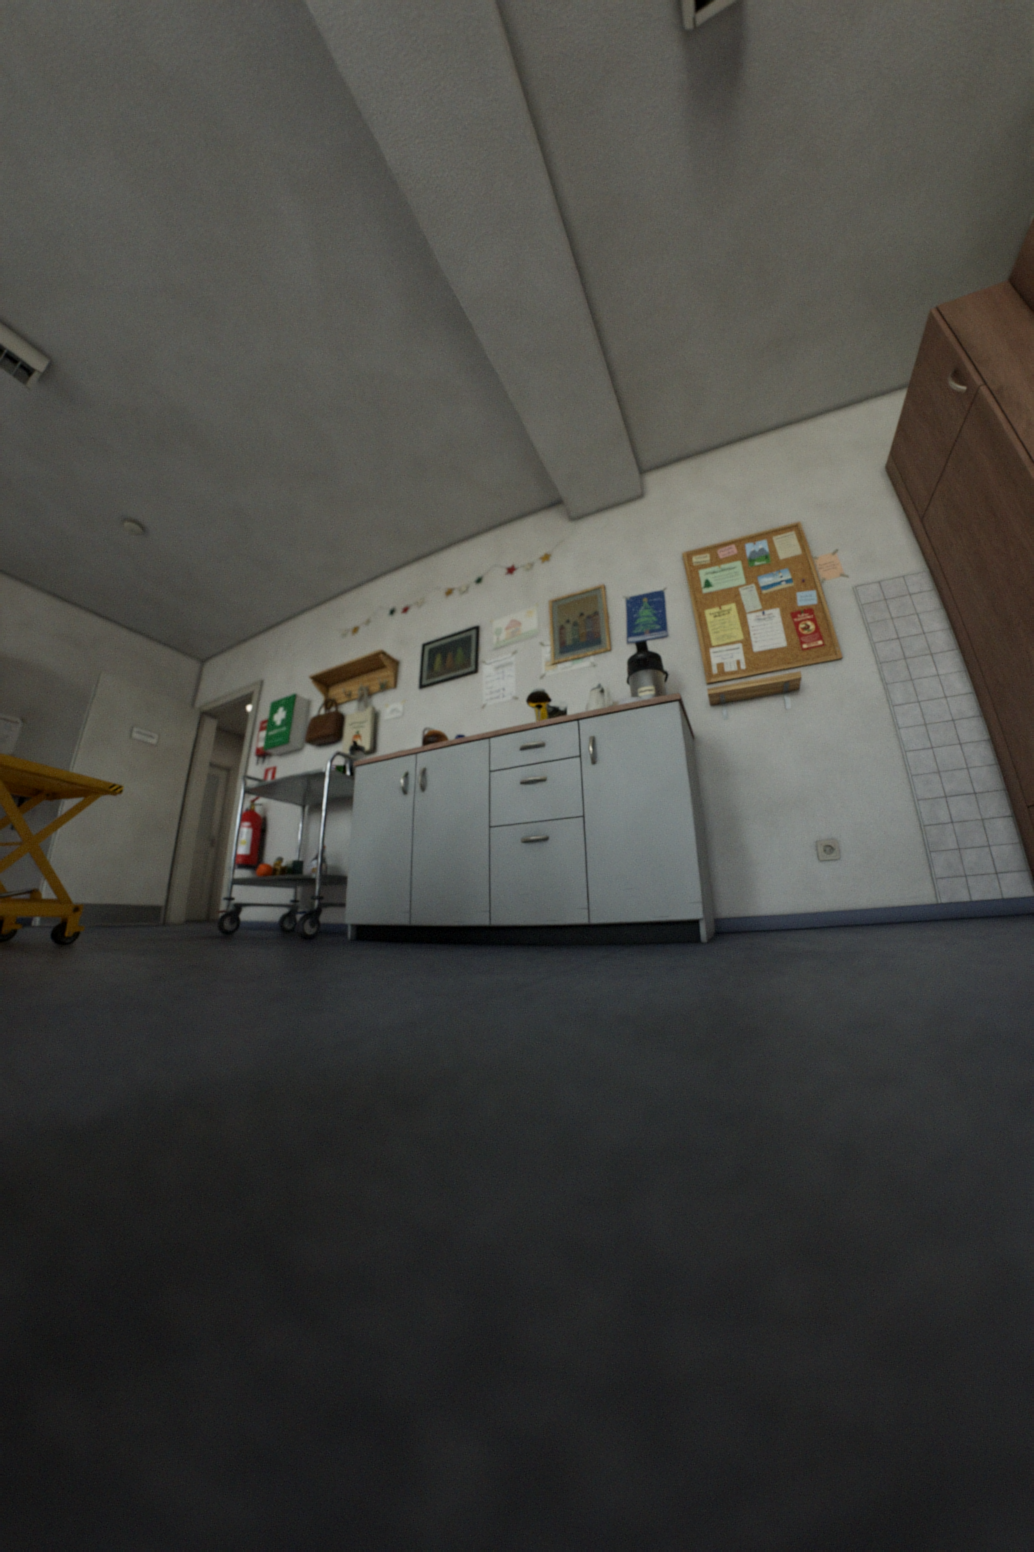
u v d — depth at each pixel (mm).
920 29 1017
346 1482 80
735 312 1728
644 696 1890
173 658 3979
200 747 3896
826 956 876
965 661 1616
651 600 2294
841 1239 144
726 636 2068
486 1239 157
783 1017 456
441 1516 75
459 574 2943
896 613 1778
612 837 1596
